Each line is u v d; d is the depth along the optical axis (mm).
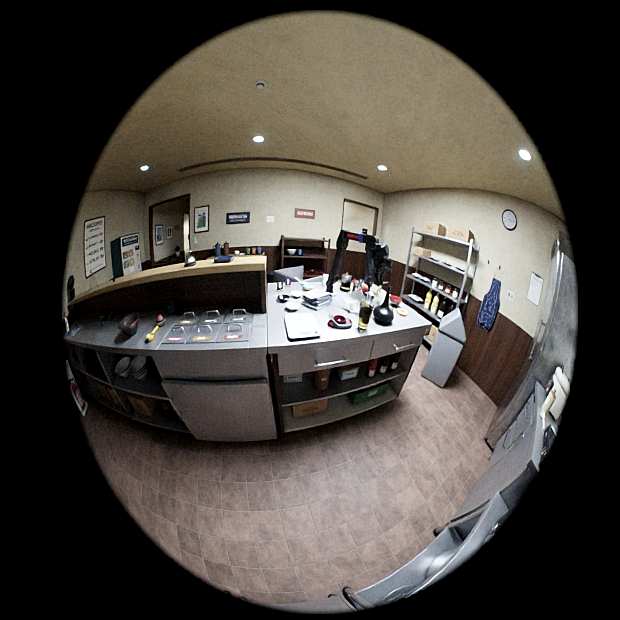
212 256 2596
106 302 486
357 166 2178
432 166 1365
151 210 1771
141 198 1410
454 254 1883
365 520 548
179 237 3553
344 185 3000
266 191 2615
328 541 434
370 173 2353
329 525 534
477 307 1562
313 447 1036
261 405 793
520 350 827
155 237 2306
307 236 3228
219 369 667
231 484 657
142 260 1931
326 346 783
